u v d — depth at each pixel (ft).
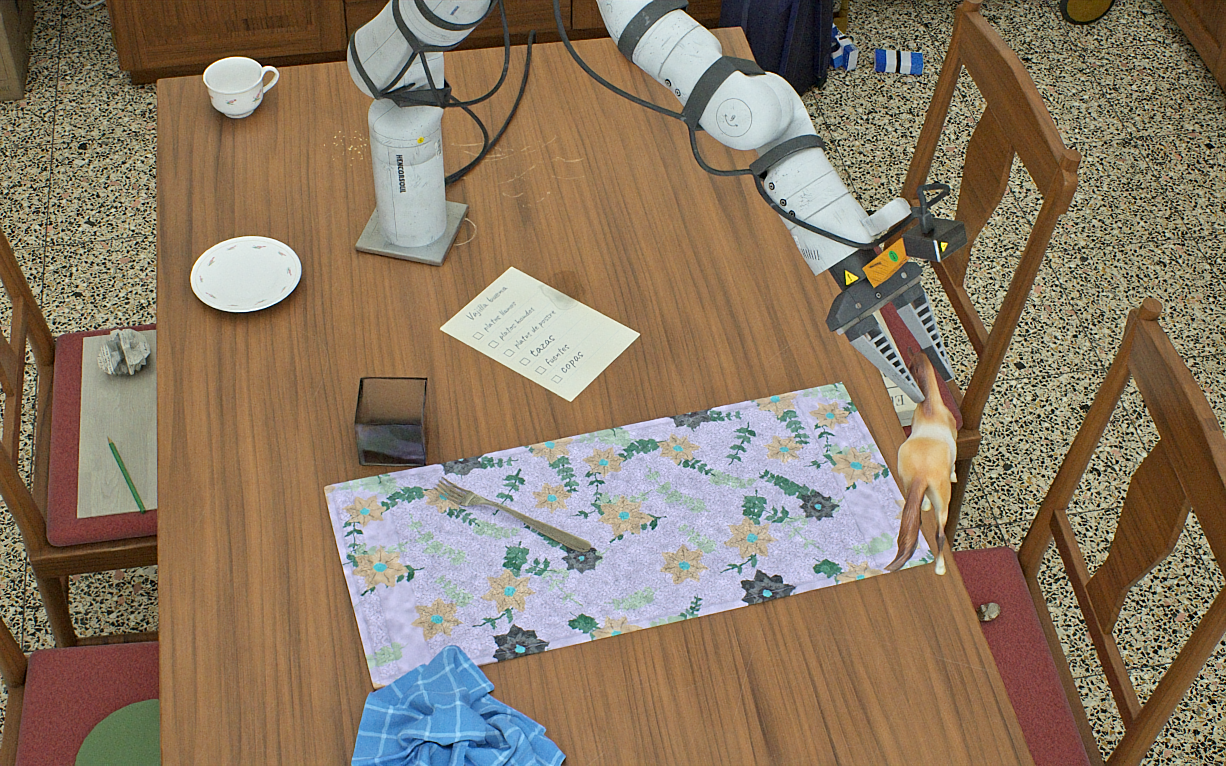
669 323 7.291
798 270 7.542
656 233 7.681
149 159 11.774
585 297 7.385
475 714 5.787
